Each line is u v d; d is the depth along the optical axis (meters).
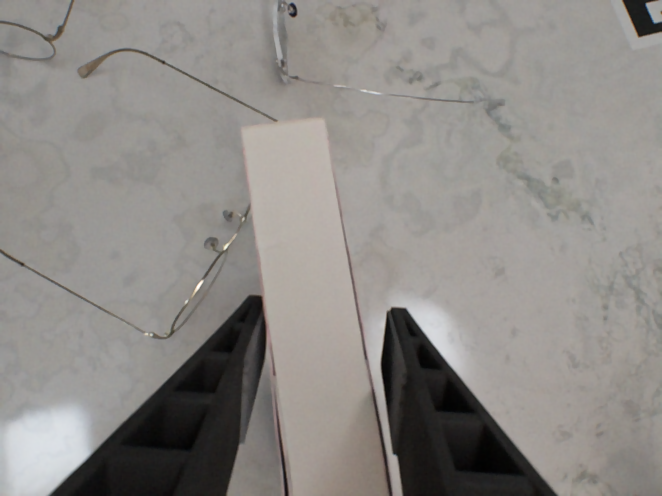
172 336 0.325
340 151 0.358
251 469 0.312
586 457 0.326
